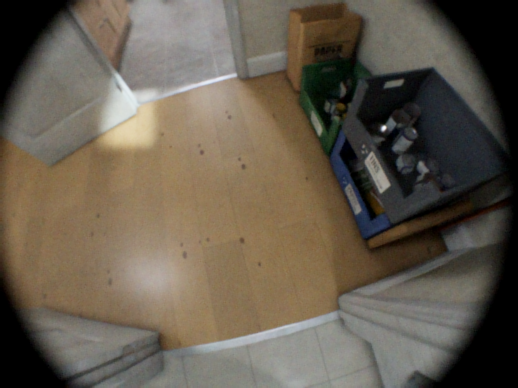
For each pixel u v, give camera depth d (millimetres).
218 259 976
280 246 970
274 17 1118
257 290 902
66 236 1115
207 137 1277
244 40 1217
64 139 1283
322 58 1126
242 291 907
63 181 1295
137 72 1700
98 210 1161
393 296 566
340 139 911
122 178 1232
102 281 985
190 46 1761
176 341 844
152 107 1463
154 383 773
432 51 687
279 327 830
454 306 278
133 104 1449
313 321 821
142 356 704
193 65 1619
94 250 1060
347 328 793
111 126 1421
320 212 1012
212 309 888
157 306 913
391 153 796
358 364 730
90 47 989
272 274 923
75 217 1162
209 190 1128
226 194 1107
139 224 1093
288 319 839
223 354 807
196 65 1613
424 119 753
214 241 1013
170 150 1271
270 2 1033
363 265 889
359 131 739
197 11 2101
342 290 859
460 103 568
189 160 1223
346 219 983
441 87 625
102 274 1000
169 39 1881
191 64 1629
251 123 1283
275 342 807
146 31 2055
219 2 2145
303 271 913
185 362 804
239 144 1227
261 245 981
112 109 1323
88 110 1230
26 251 1106
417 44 744
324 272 900
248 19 1101
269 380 747
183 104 1430
